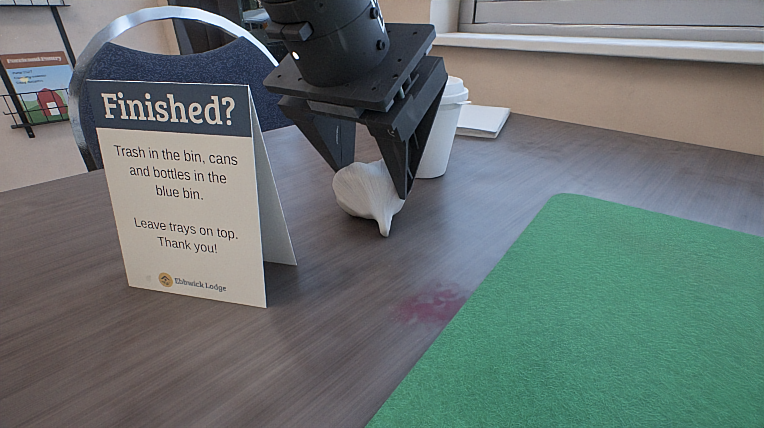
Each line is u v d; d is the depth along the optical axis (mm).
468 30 843
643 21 628
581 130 567
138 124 210
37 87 1568
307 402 175
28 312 229
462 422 162
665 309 223
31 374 189
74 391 180
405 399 172
